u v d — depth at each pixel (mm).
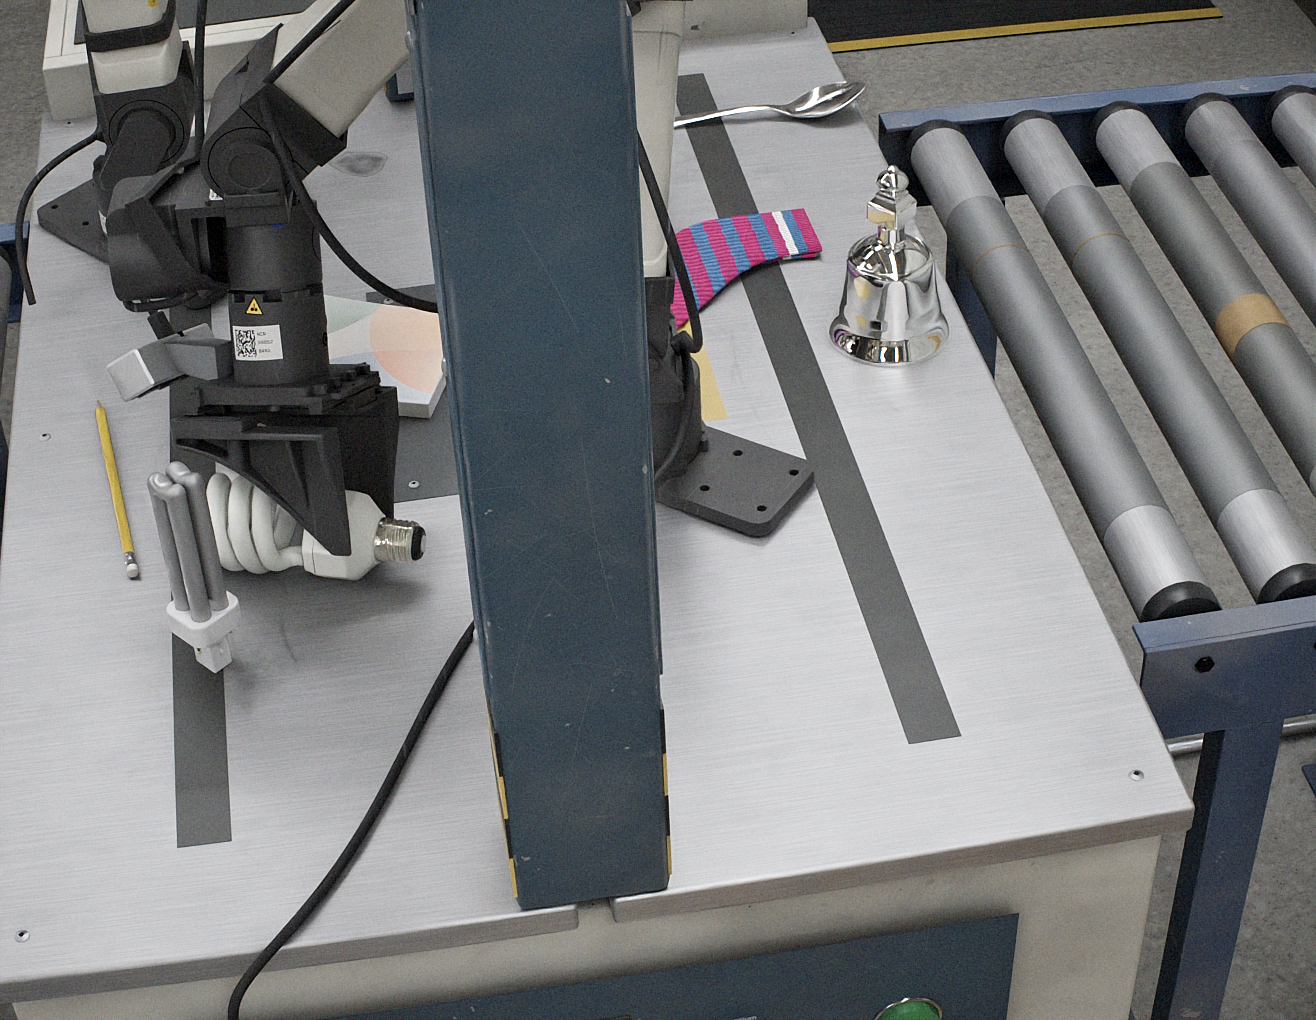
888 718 1279
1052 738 1261
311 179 1753
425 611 1364
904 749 1260
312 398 1321
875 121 3511
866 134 1772
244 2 1884
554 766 1114
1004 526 1403
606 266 939
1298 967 2212
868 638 1331
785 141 1768
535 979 1235
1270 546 1382
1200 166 1875
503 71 874
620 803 1138
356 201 1725
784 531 1408
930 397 1507
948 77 3612
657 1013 1249
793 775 1249
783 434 1482
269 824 1234
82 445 1503
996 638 1326
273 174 1271
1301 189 3326
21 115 3654
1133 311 1580
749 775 1250
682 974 1231
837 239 1657
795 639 1333
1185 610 1351
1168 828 1223
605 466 1004
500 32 864
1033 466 1448
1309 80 1840
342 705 1304
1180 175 1715
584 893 1176
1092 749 1253
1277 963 2218
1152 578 1368
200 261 1333
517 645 1061
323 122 1261
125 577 1398
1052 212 1702
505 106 884
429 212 940
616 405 984
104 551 1418
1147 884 1273
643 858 1166
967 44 3697
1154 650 1324
